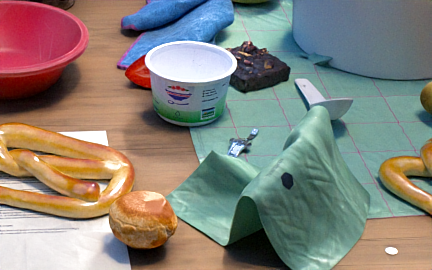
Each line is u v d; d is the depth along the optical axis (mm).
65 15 1413
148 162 1231
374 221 1137
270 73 1362
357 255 1090
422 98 1291
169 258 1087
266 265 1077
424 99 1287
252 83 1355
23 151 1198
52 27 1424
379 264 1078
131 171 1185
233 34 1491
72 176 1197
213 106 1281
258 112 1319
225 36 1486
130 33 1496
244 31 1498
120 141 1267
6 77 1305
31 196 1150
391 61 1370
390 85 1373
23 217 1144
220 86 1272
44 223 1135
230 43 1469
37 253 1094
